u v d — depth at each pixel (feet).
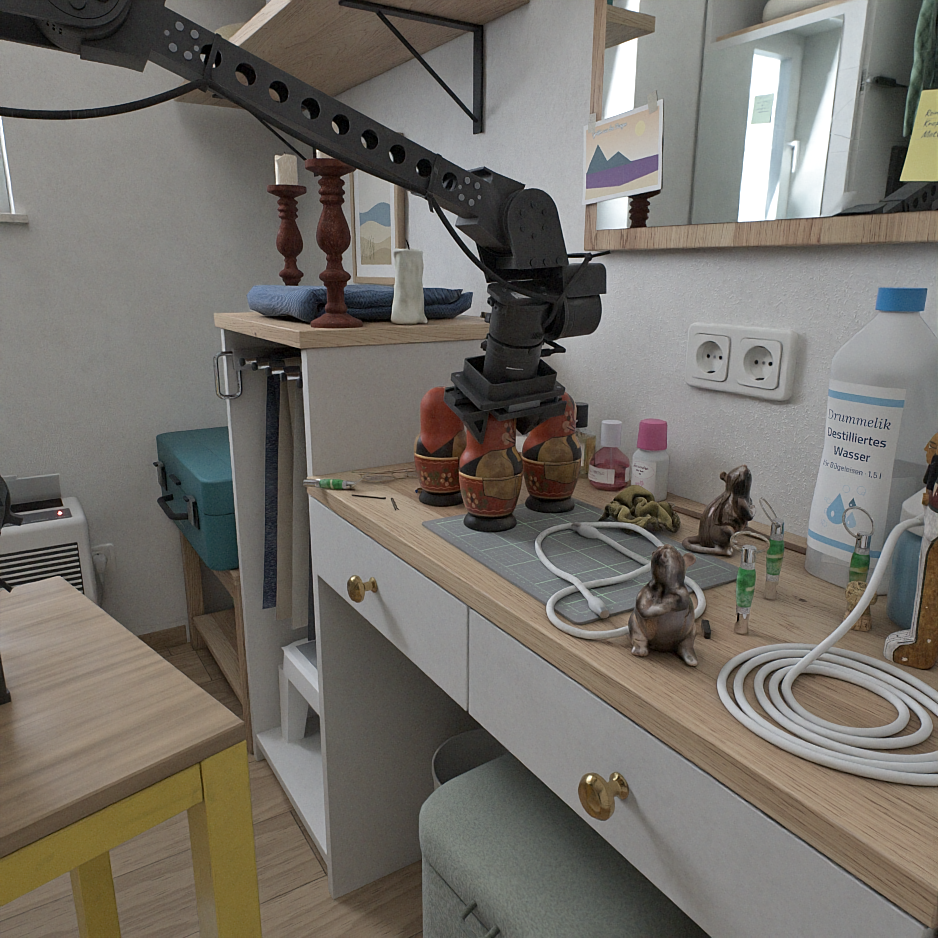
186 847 4.594
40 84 5.553
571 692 1.992
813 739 1.566
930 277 2.315
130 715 1.887
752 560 1.985
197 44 1.828
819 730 1.591
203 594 7.083
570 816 2.881
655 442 3.145
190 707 1.923
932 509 1.745
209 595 7.117
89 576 5.696
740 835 1.556
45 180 5.700
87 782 1.641
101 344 6.152
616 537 2.750
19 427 5.970
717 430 3.088
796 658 1.880
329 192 3.424
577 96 3.526
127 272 6.137
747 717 1.630
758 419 2.912
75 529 5.567
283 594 4.768
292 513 4.695
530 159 3.881
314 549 3.617
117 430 6.362
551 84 3.668
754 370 2.895
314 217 6.452
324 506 3.423
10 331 5.794
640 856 1.839
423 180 2.170
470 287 4.520
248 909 1.981
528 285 2.468
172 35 1.799
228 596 7.220
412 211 4.996
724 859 1.603
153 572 6.787
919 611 1.844
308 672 4.776
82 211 5.874
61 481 6.218
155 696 1.971
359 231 5.621
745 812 1.536
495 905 2.582
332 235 3.453
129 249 6.108
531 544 2.675
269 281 6.767
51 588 2.627
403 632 2.861
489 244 2.399
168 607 6.932
